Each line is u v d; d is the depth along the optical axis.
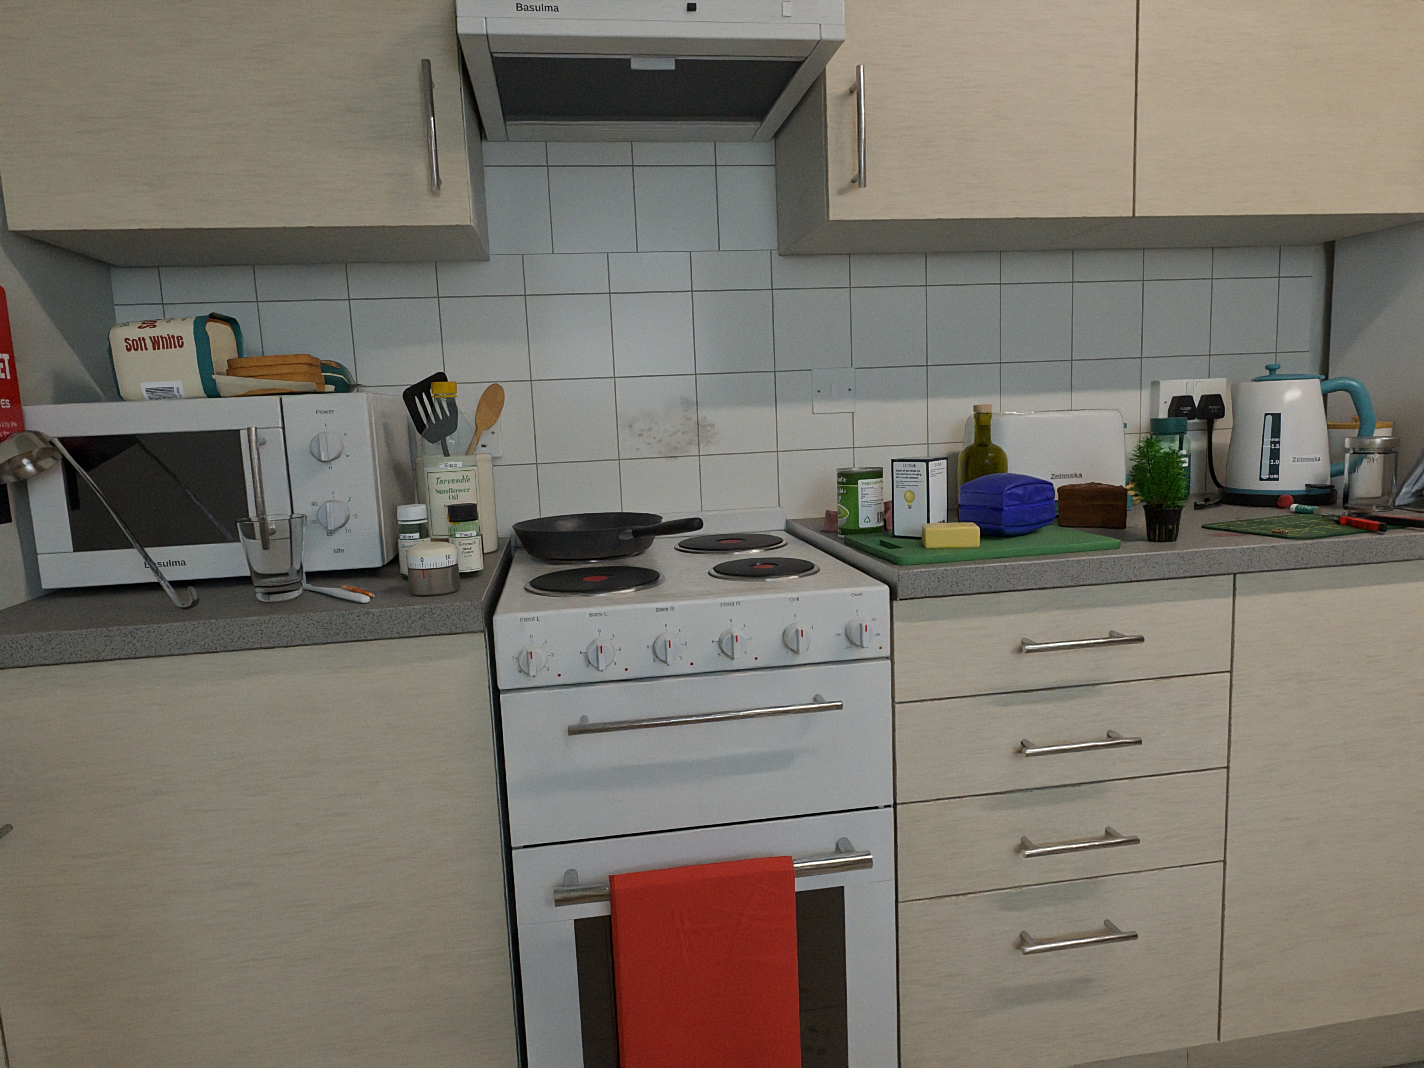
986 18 1.370
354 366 1.598
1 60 1.181
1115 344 1.813
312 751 1.108
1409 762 1.359
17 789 1.062
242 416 1.236
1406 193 1.514
